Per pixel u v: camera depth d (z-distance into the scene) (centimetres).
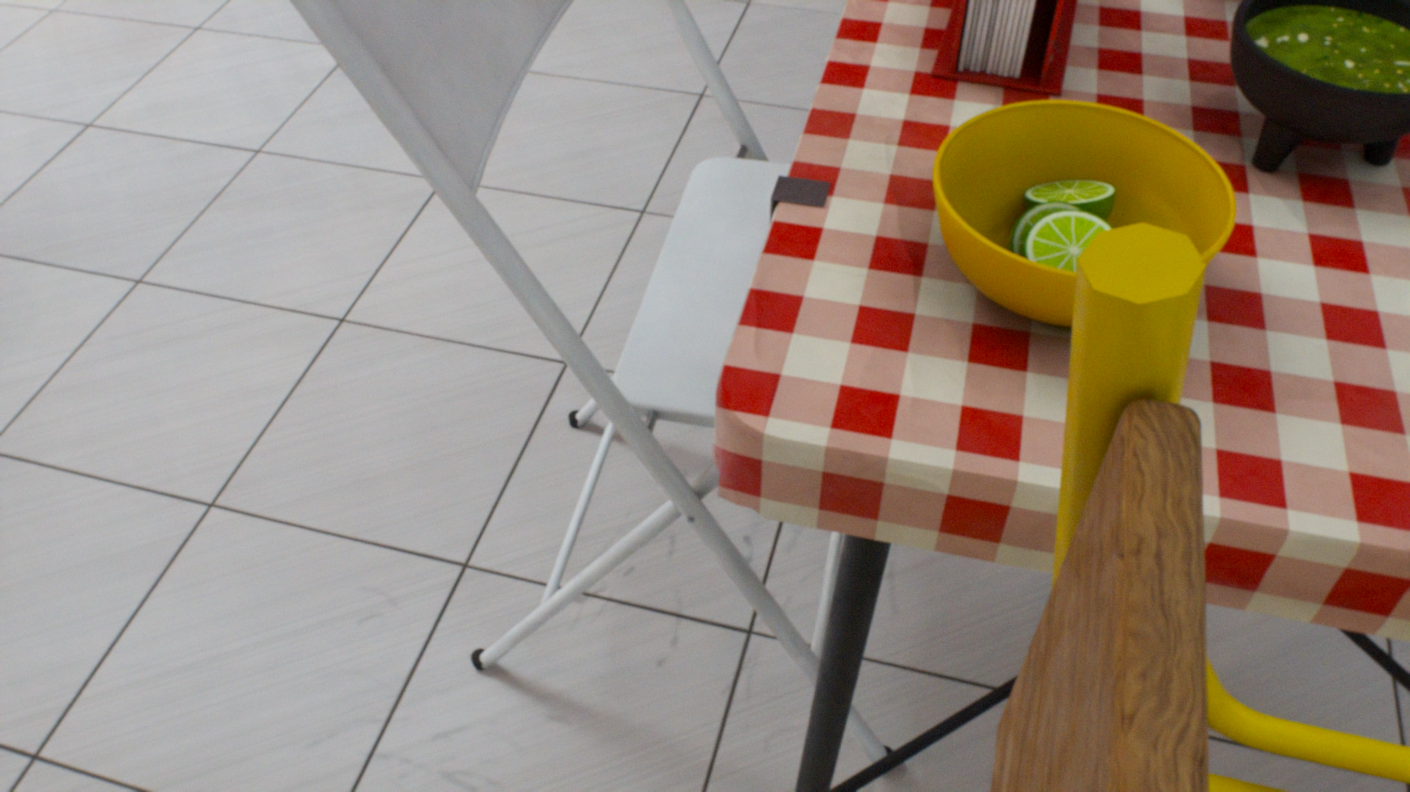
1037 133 51.3
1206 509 41.4
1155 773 15.0
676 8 99.0
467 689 118.6
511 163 182.2
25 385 150.2
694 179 103.8
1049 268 42.7
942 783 110.7
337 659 121.2
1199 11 66.1
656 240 168.3
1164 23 65.2
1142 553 17.4
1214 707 32.3
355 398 147.4
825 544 130.4
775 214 53.7
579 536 131.8
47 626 124.5
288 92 198.2
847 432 44.2
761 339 47.9
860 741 108.1
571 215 172.8
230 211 175.2
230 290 162.5
